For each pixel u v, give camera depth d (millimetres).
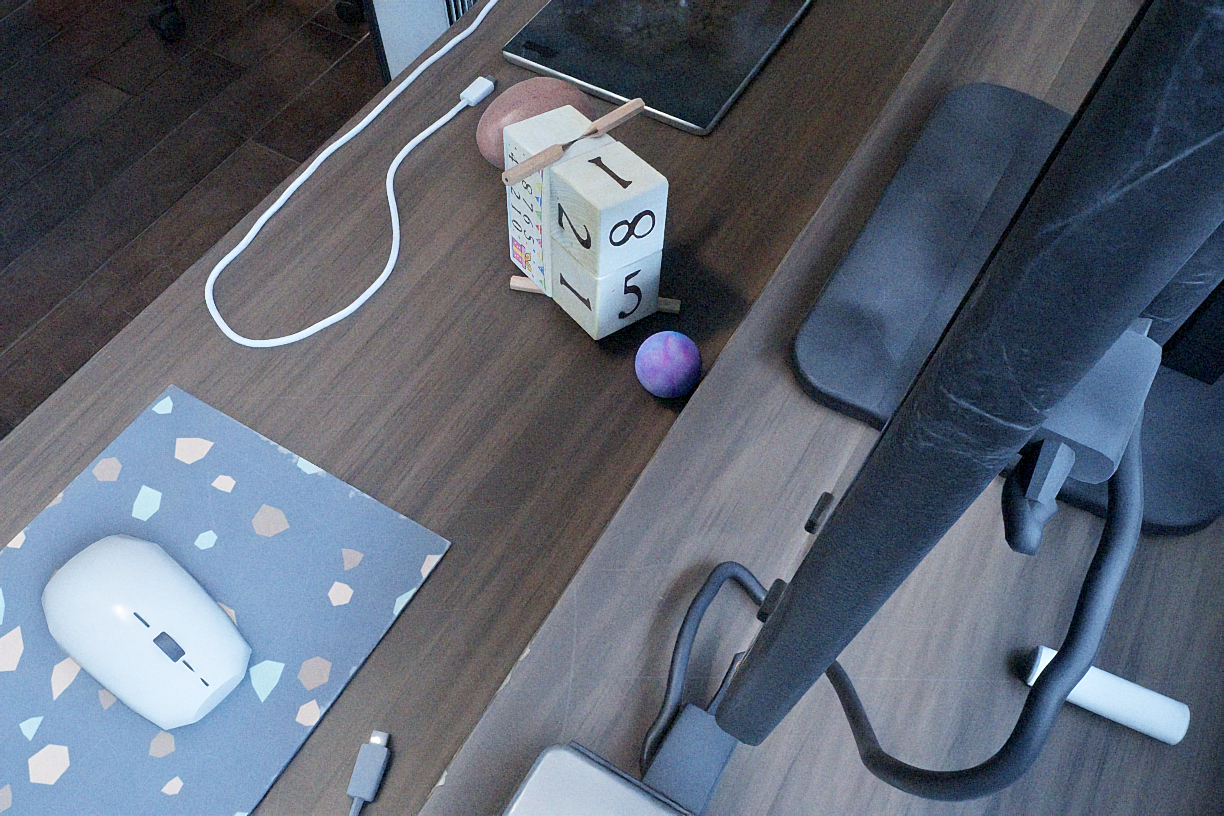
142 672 435
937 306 211
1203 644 353
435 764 440
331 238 611
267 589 482
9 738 445
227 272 597
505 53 697
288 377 554
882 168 485
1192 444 383
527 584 486
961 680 347
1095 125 80
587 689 346
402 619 476
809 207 622
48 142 1737
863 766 331
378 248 606
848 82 686
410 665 464
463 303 582
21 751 442
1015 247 93
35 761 439
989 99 492
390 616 474
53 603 453
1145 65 74
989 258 102
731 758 333
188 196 1663
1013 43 536
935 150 473
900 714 341
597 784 303
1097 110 80
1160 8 72
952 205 453
